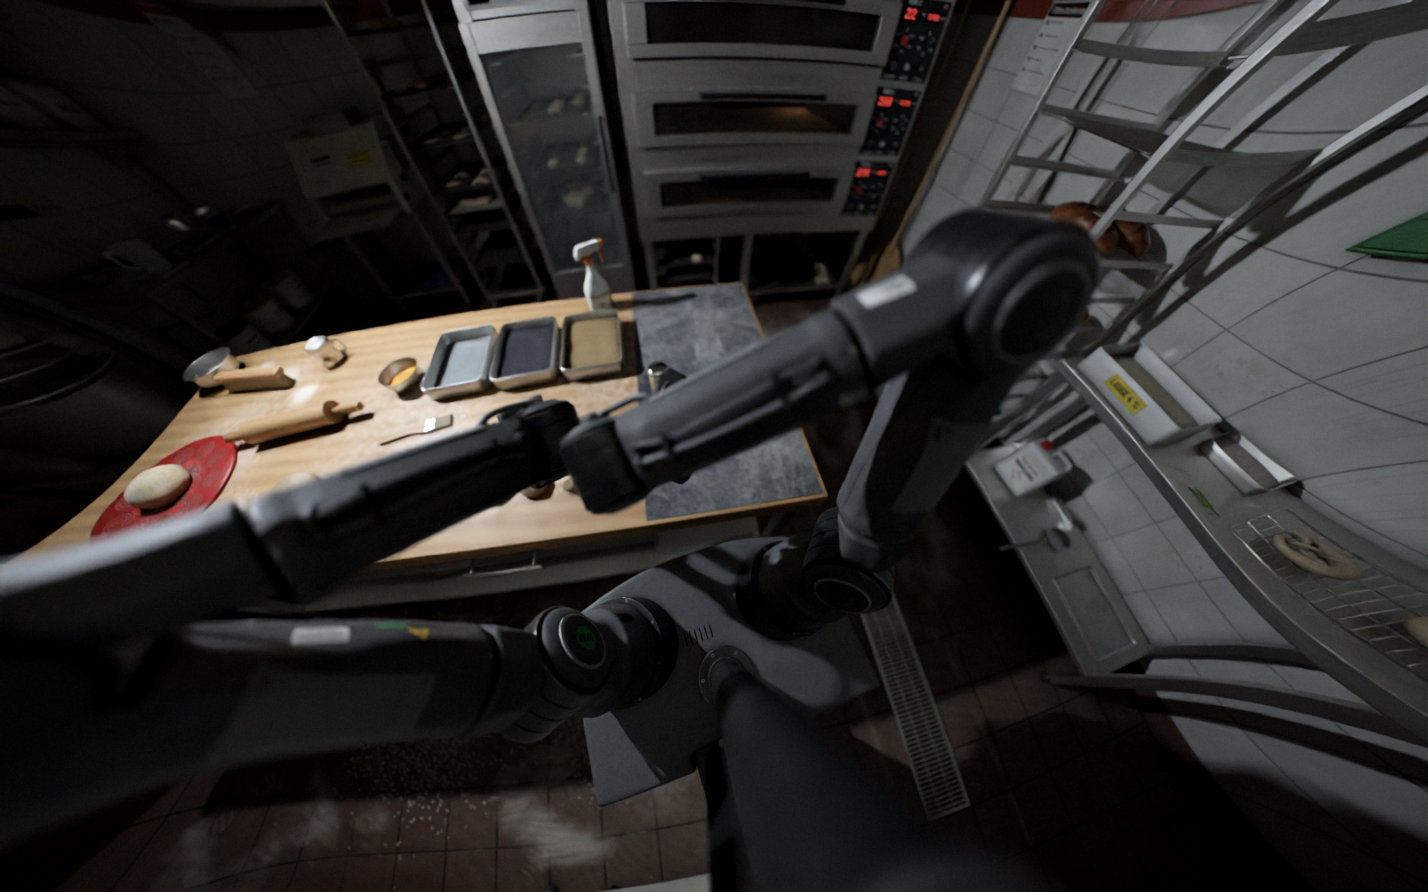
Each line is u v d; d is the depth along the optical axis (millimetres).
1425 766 675
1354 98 640
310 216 2125
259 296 2020
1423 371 609
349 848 902
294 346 1026
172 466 690
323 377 935
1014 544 1322
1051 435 1484
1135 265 884
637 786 403
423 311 2576
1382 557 643
